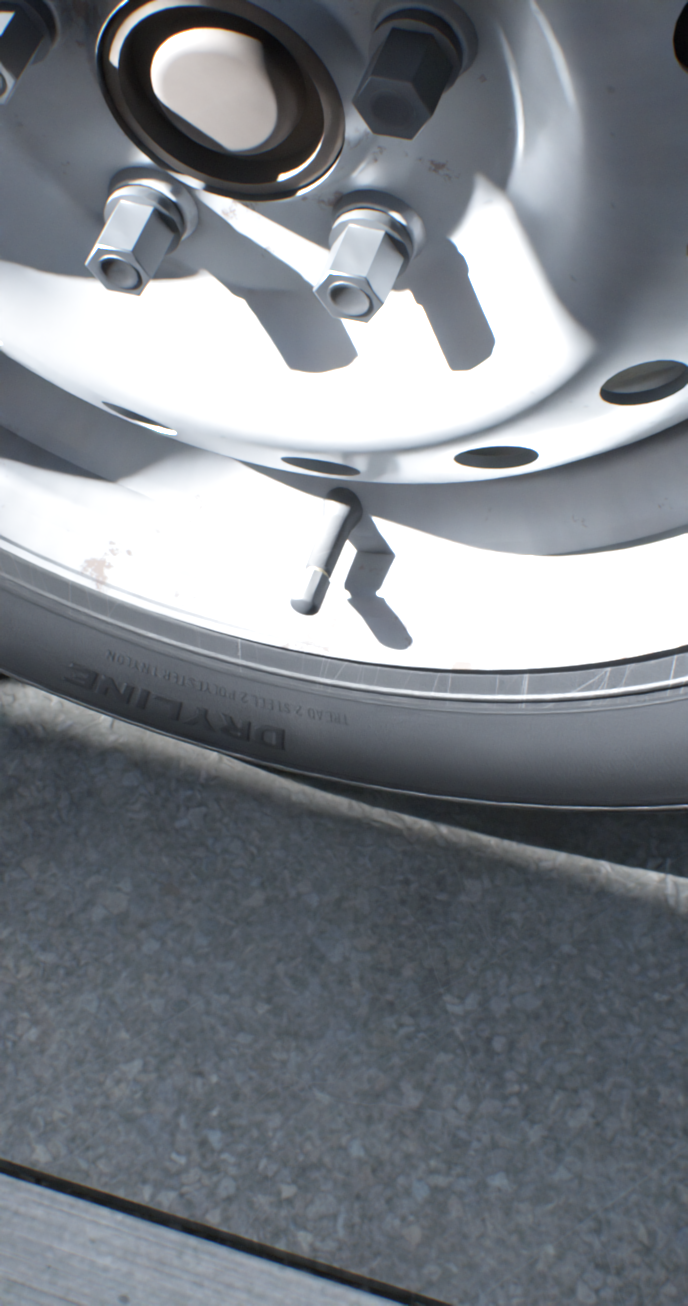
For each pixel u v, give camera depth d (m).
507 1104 0.650
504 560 0.600
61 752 0.726
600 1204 0.631
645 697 0.578
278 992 0.672
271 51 0.457
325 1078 0.655
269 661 0.634
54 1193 0.634
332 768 0.668
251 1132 0.645
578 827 0.707
